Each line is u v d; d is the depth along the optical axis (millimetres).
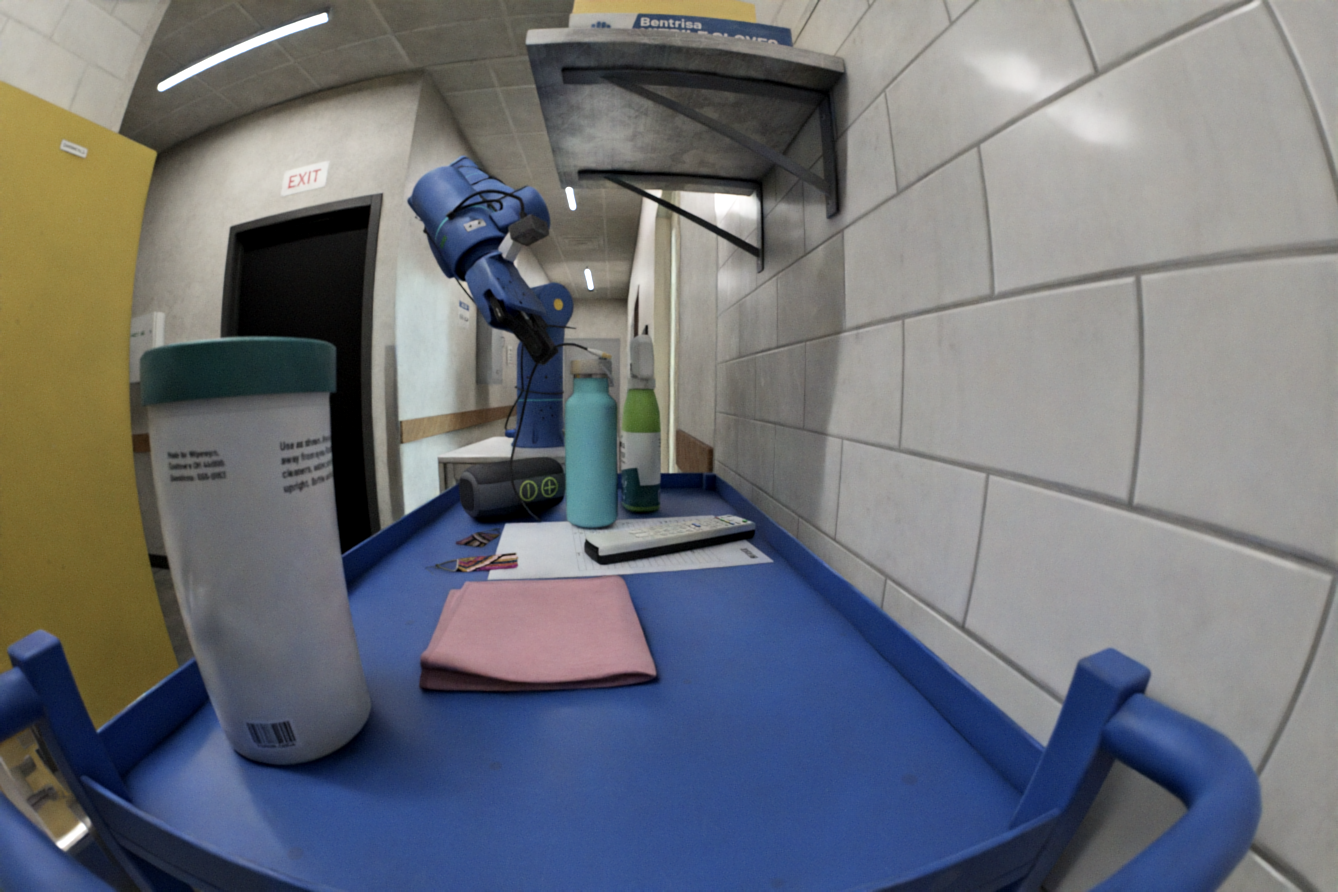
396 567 462
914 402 321
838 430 449
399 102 1910
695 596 427
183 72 1109
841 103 374
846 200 397
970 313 252
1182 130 87
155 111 1274
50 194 363
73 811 184
